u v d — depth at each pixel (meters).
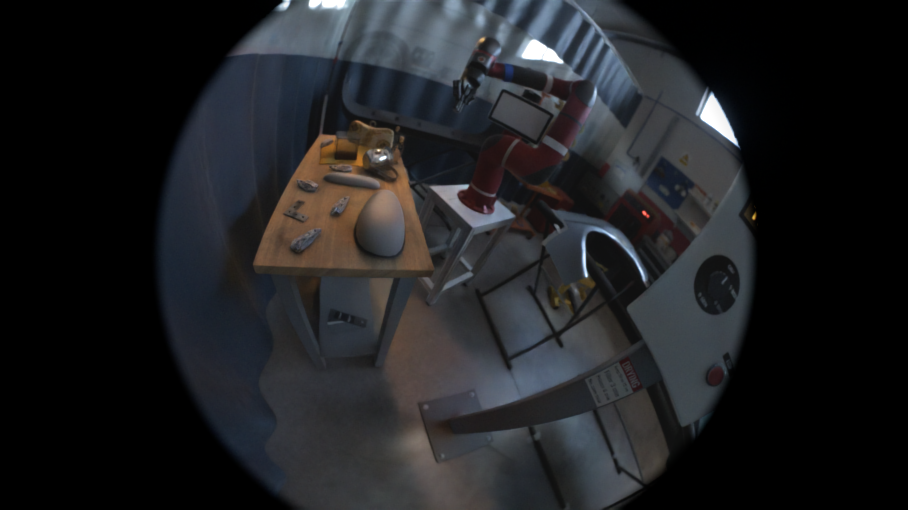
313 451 0.505
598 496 0.557
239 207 0.434
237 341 0.394
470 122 1.755
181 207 0.155
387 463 0.601
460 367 1.086
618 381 0.275
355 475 0.505
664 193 1.843
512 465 0.733
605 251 2.726
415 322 1.184
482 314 1.412
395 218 0.415
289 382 0.667
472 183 0.993
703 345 0.122
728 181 0.949
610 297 0.682
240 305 0.411
